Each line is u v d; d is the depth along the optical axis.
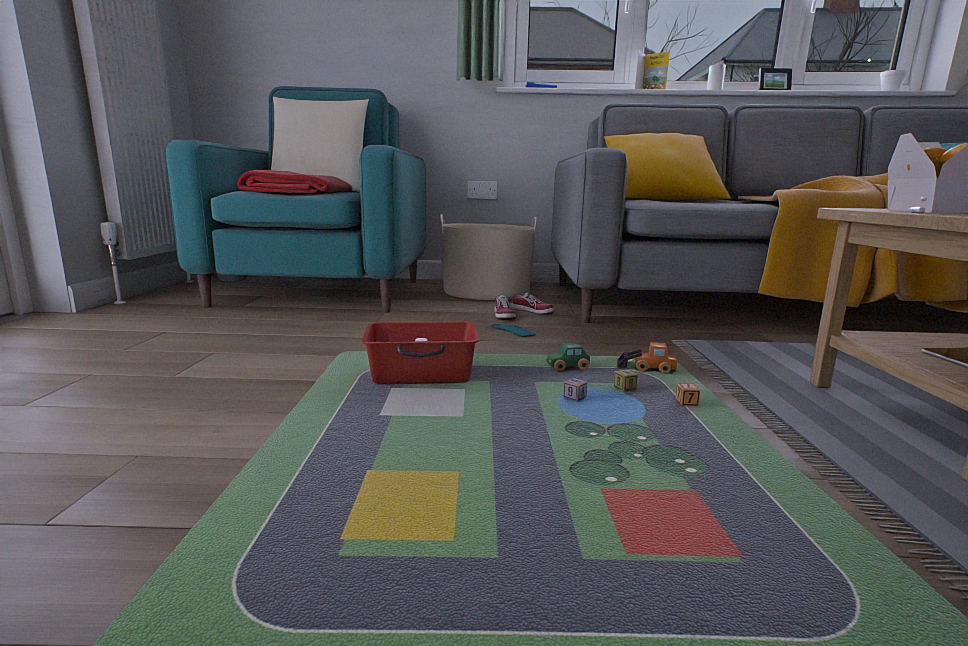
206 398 1.189
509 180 2.628
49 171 1.806
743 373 1.414
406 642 0.563
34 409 1.119
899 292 1.640
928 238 1.009
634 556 0.701
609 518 0.779
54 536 0.730
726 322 1.976
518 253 2.245
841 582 0.667
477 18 2.343
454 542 0.719
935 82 2.534
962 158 1.015
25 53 1.713
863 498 0.861
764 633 0.587
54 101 1.821
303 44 2.507
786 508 0.816
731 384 1.336
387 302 1.998
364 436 1.012
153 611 0.599
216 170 1.933
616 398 1.222
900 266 1.715
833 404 1.223
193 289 2.351
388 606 0.609
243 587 0.634
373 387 1.255
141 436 1.010
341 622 0.586
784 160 2.271
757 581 0.663
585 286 1.836
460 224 2.473
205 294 2.010
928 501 0.850
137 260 2.242
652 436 1.039
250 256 1.925
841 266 1.248
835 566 0.695
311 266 1.928
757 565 0.691
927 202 1.070
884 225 1.122
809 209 1.691
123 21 2.023
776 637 0.582
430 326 1.418
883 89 2.530
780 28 2.598
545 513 0.787
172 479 0.869
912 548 0.745
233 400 1.181
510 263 2.237
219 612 0.598
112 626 0.582
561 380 1.328
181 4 2.482
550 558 0.692
